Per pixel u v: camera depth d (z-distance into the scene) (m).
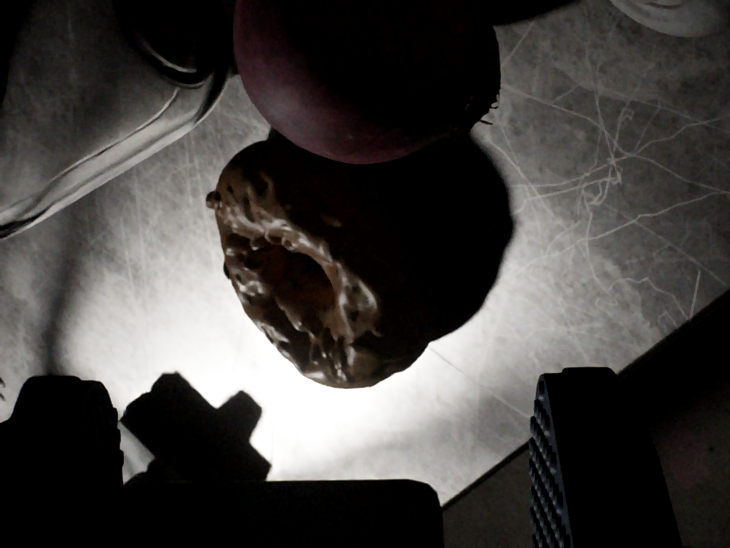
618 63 0.380
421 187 0.457
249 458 0.620
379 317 0.459
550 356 0.457
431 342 0.494
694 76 0.366
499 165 0.428
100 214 0.597
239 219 0.479
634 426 0.193
